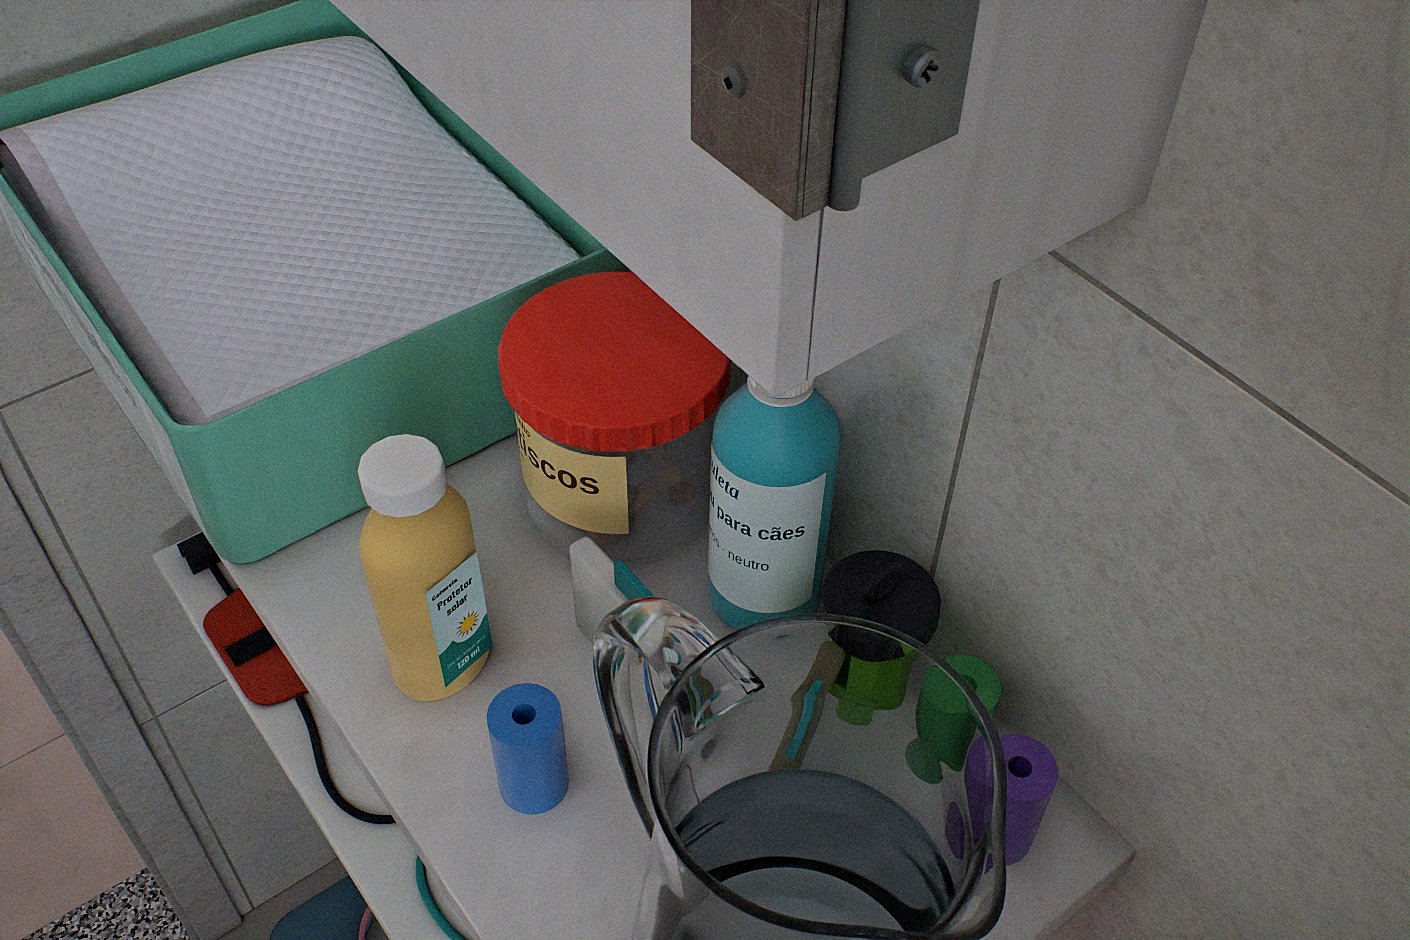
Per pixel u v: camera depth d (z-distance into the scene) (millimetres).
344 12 494
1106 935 652
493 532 710
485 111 433
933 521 612
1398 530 409
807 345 360
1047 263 479
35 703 1737
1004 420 539
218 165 793
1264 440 435
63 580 1101
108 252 746
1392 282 374
